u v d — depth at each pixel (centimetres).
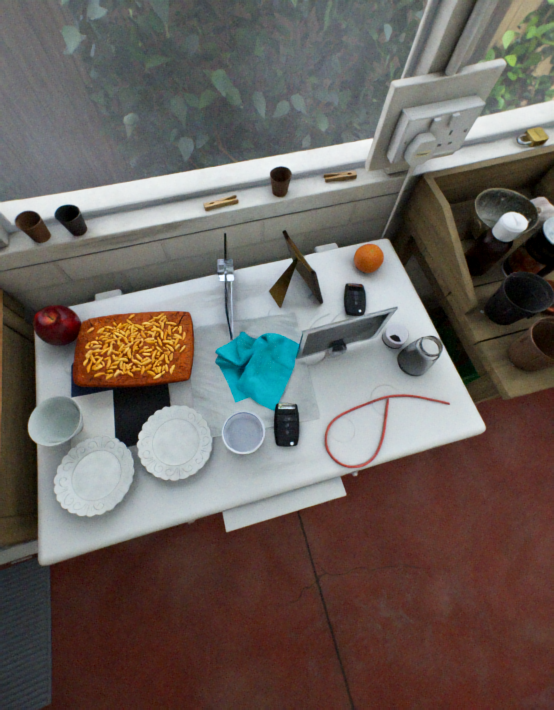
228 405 65.3
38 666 117.1
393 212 78.2
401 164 72.2
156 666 117.6
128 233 69.7
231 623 122.0
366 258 73.1
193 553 129.9
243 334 69.4
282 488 60.2
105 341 64.4
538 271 71.1
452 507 137.5
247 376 64.6
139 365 62.1
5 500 60.8
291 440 61.7
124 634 120.6
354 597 125.6
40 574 126.3
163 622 121.9
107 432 62.7
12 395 69.3
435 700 116.1
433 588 127.2
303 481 60.6
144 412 64.3
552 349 67.2
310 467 61.4
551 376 67.8
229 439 61.2
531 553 132.3
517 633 123.2
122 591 125.1
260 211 74.0
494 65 58.9
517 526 135.6
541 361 62.6
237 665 117.9
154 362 62.7
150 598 124.4
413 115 60.0
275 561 129.3
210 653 119.0
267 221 77.2
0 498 59.8
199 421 61.6
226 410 64.9
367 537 132.9
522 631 123.4
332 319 72.8
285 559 129.6
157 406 64.7
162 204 71.7
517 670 119.6
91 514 55.6
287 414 62.9
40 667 117.2
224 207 71.7
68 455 59.1
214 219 72.6
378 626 122.6
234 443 61.2
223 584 126.3
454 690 117.1
